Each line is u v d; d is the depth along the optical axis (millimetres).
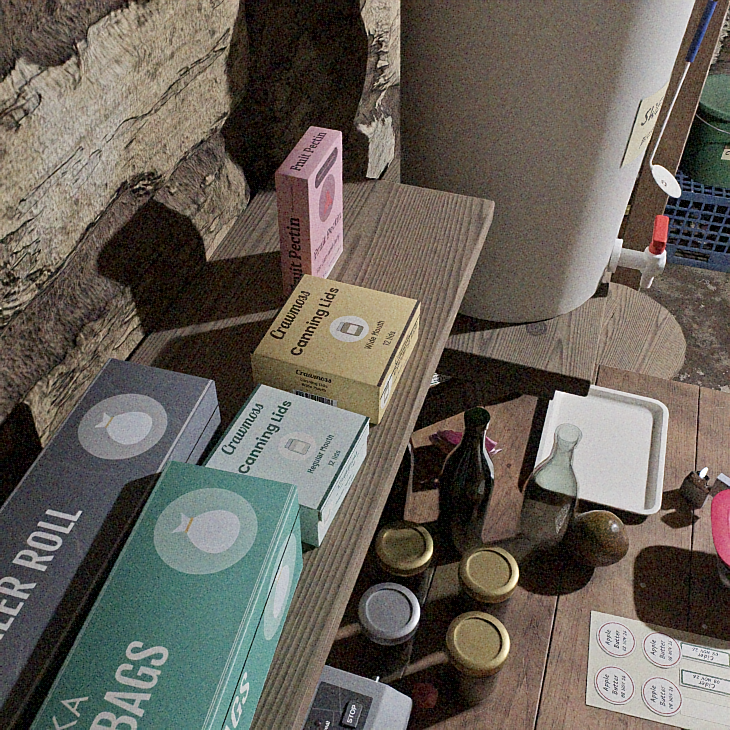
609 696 977
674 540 1137
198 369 597
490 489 1194
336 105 931
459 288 668
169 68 584
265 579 393
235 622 373
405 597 959
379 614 944
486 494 1188
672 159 1573
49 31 472
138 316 610
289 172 580
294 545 447
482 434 1268
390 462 539
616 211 911
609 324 1650
